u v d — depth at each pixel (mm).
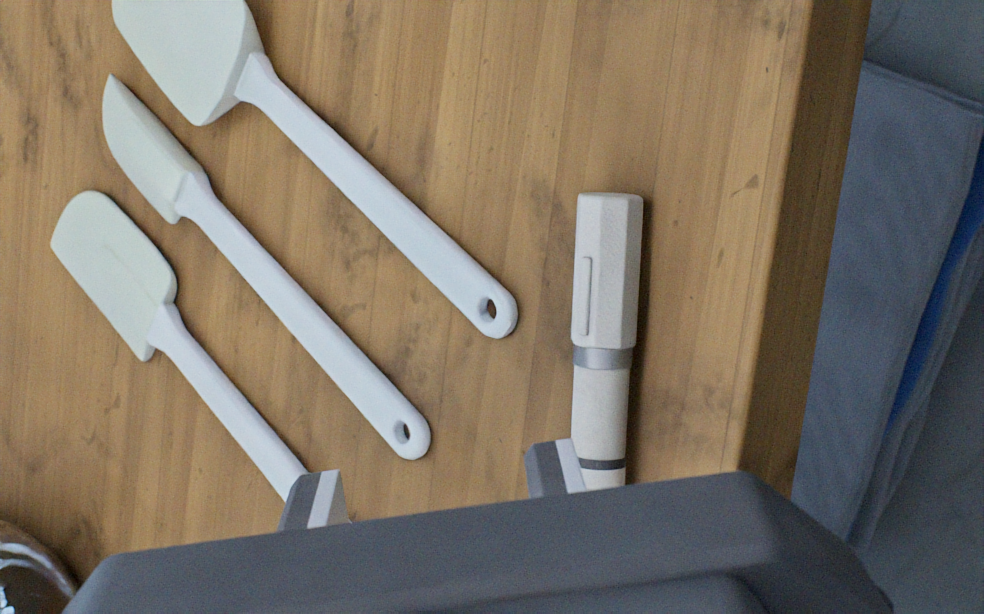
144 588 209
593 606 195
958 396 1209
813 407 1204
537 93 557
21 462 806
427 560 207
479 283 573
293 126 632
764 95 495
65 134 757
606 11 534
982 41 1175
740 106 502
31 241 784
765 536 201
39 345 786
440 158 592
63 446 778
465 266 577
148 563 217
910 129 1135
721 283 511
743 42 499
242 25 635
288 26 643
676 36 516
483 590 199
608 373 525
